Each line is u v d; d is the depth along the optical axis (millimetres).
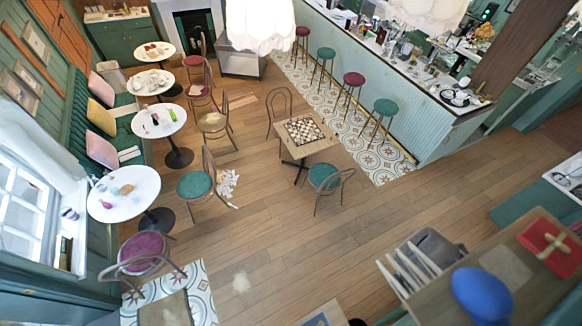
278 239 2677
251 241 2644
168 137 2944
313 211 2921
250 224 2768
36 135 1672
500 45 2532
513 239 1103
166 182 3052
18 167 1868
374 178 3293
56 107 2331
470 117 2738
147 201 2081
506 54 2515
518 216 2691
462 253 1279
